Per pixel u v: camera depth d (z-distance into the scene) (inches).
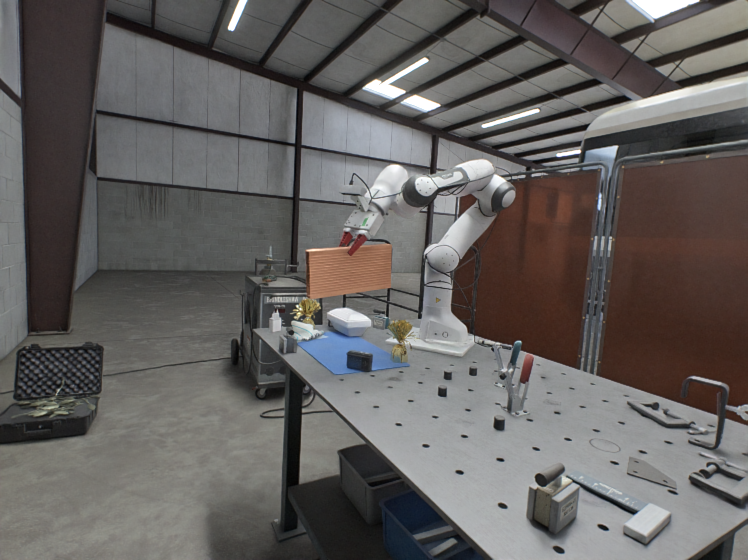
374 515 59.04
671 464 31.57
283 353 54.77
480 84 473.77
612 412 41.12
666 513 24.60
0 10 162.13
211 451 92.33
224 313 246.39
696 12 299.29
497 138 652.39
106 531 66.53
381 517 59.78
